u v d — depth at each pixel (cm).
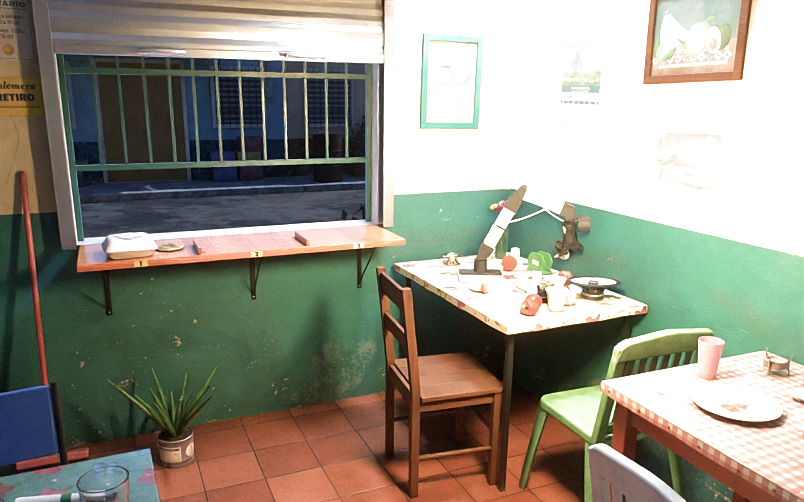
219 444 308.2
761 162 223.6
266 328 328.5
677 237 260.1
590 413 249.5
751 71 223.9
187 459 290.2
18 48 259.5
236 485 275.9
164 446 285.5
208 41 279.7
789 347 220.4
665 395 191.9
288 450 303.6
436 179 346.1
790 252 216.9
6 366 285.5
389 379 290.2
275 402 340.2
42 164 272.5
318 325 339.3
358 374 355.6
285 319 331.4
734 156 233.0
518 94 350.7
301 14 293.0
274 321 329.3
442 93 335.3
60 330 290.7
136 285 298.9
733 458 158.8
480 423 330.5
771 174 220.6
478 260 313.9
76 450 280.9
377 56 308.2
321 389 348.9
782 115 215.1
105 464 153.3
